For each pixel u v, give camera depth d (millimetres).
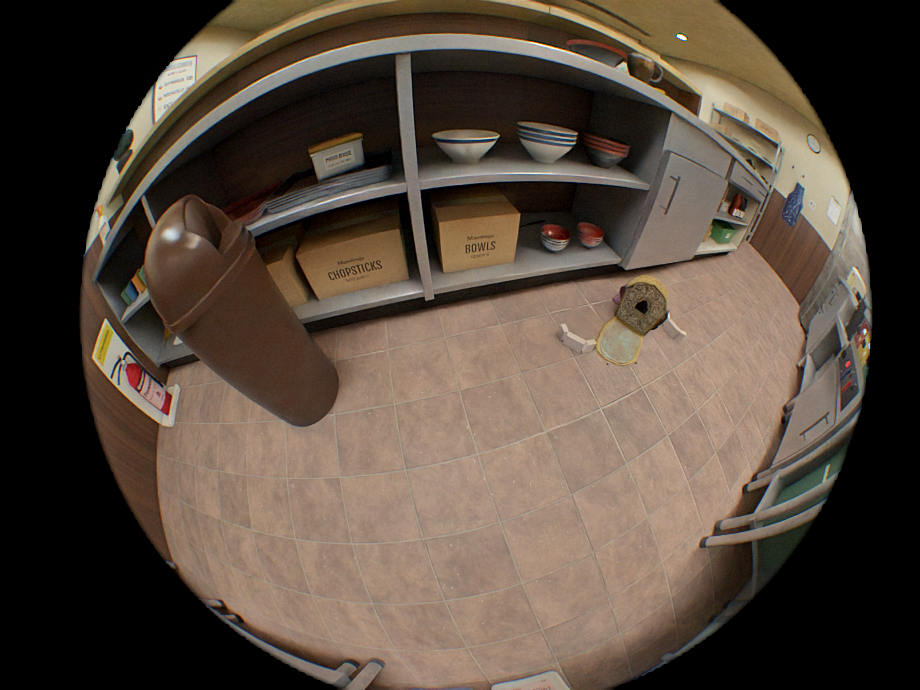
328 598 248
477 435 632
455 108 706
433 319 893
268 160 587
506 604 305
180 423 451
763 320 920
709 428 569
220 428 519
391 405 679
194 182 357
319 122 579
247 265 326
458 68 532
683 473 489
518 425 650
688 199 711
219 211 307
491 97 696
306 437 581
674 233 856
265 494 426
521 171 577
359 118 630
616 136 726
